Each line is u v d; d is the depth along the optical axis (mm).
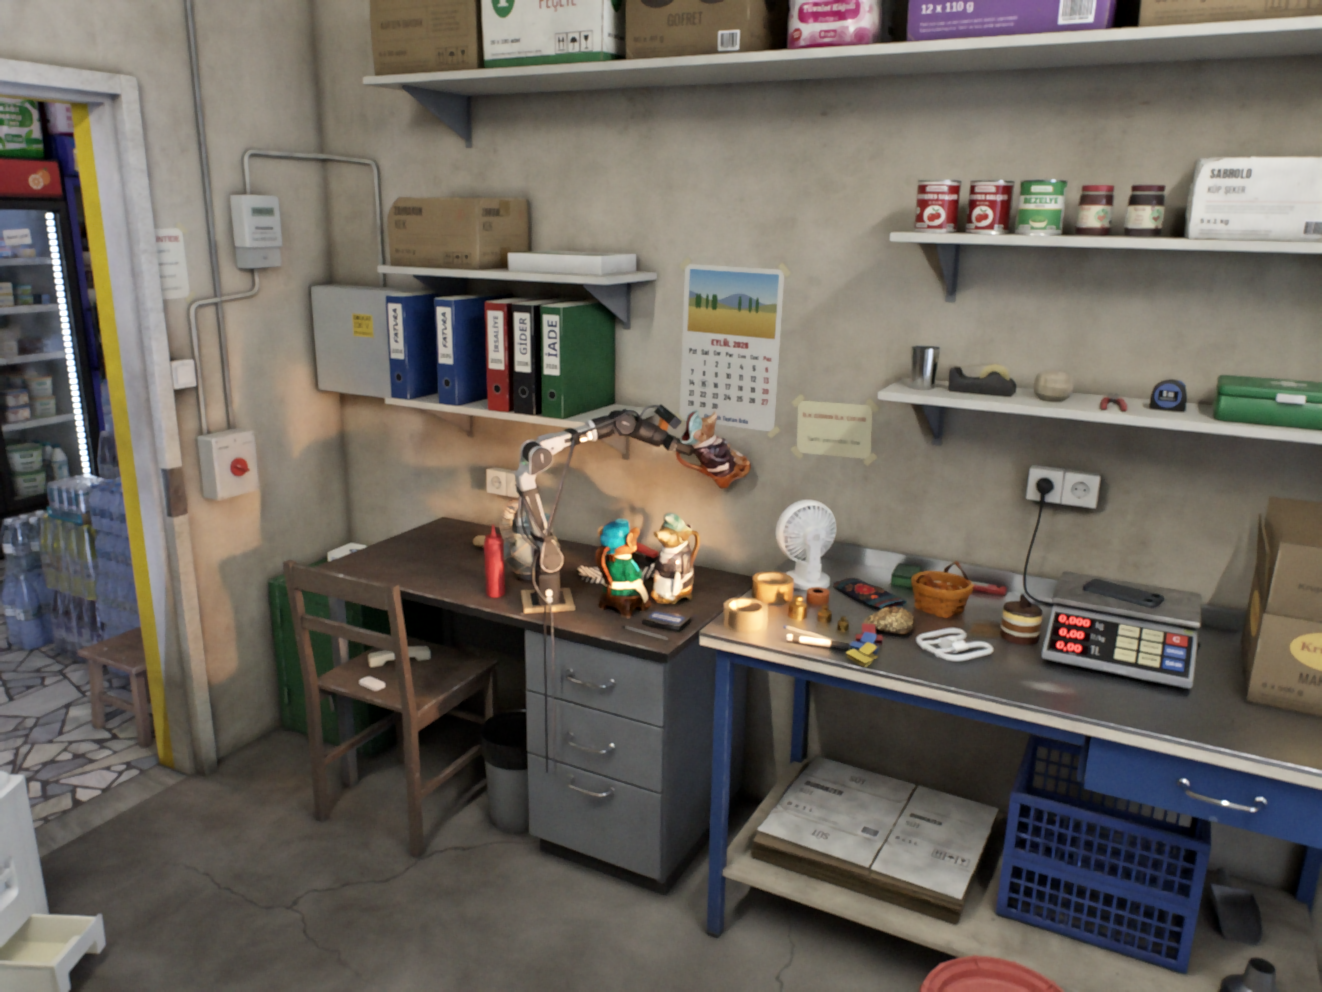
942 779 2806
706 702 2738
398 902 2644
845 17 2181
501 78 2602
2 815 2270
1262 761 1794
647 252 2857
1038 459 2480
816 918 2608
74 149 5065
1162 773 1915
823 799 2655
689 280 2814
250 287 3159
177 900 2638
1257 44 1930
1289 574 1897
